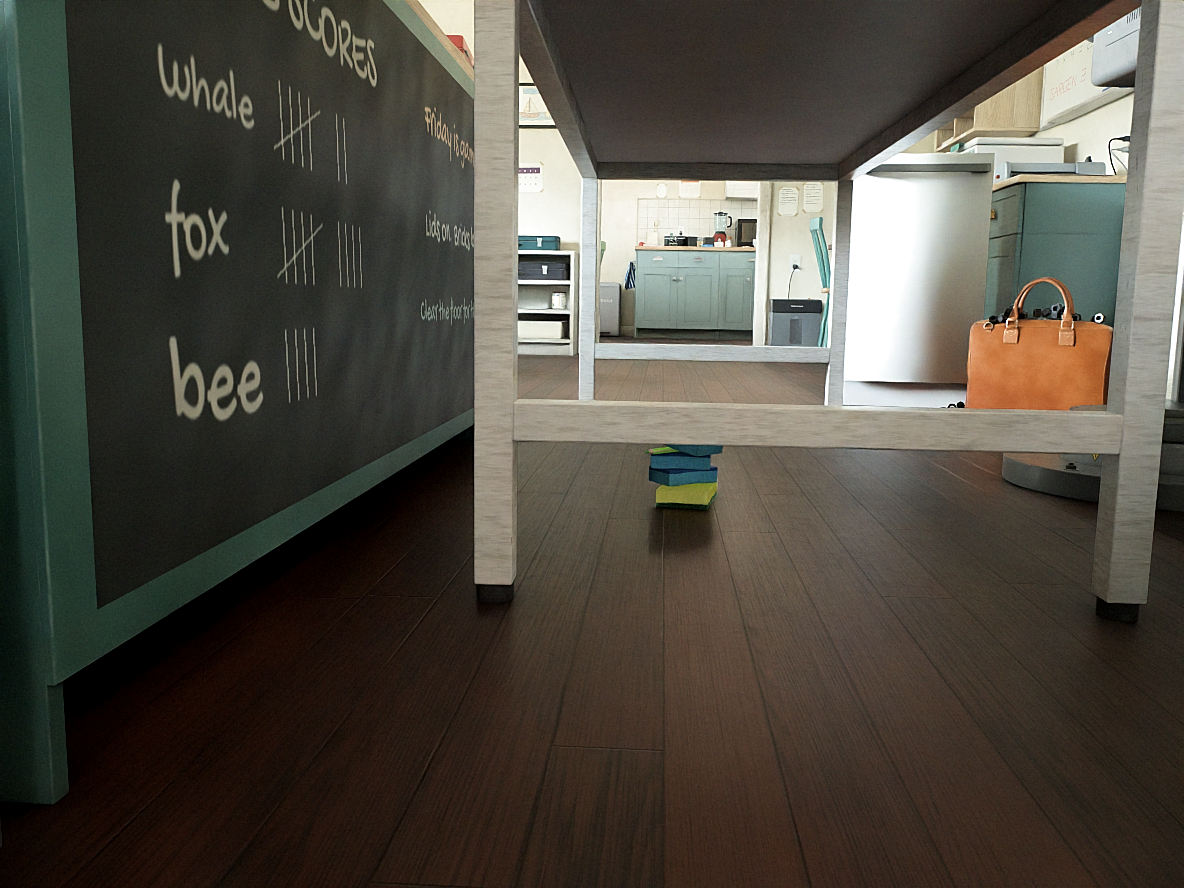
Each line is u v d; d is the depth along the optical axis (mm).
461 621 1040
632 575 1228
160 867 582
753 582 1206
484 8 1021
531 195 6766
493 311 1062
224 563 884
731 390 3978
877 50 1485
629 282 10367
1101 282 3568
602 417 1072
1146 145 1011
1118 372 1060
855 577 1236
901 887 574
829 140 2287
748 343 9193
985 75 1505
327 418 1147
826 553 1355
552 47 1413
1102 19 1165
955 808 667
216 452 862
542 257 6797
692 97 1842
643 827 636
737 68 1612
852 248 3310
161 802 657
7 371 613
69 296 643
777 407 1067
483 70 1029
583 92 1814
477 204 1048
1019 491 1848
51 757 647
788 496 1760
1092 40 2024
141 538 740
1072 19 1197
